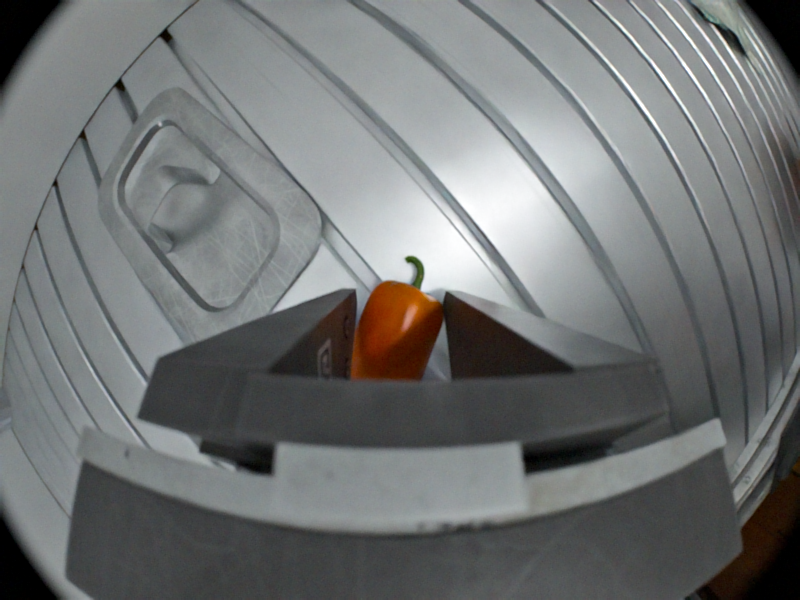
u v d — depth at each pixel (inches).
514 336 2.16
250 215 5.54
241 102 5.24
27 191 4.21
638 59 5.10
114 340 5.84
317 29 5.04
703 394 6.37
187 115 4.91
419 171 6.00
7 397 6.14
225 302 5.72
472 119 5.42
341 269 5.75
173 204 5.45
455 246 5.73
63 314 5.74
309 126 5.38
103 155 5.19
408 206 5.63
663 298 5.94
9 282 5.04
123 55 4.31
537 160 5.62
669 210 5.67
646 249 5.79
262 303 5.46
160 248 5.51
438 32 5.11
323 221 6.09
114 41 3.65
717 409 6.60
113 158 4.92
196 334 5.51
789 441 5.15
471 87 5.40
